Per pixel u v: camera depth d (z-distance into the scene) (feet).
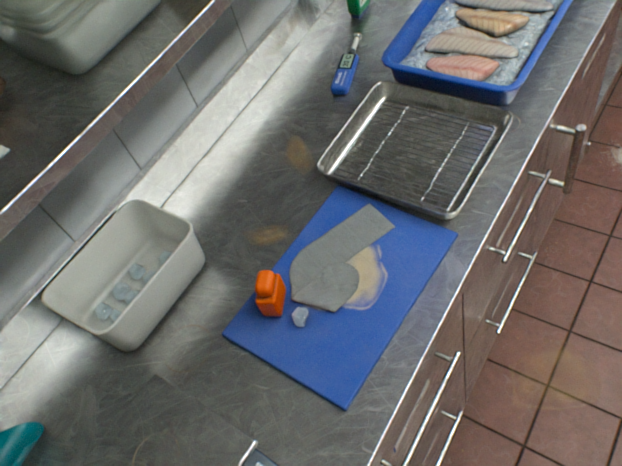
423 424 3.505
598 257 6.788
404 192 4.107
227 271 4.018
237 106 4.857
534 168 4.554
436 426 4.618
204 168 4.628
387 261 3.766
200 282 4.009
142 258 4.218
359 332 3.521
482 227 3.831
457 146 4.253
